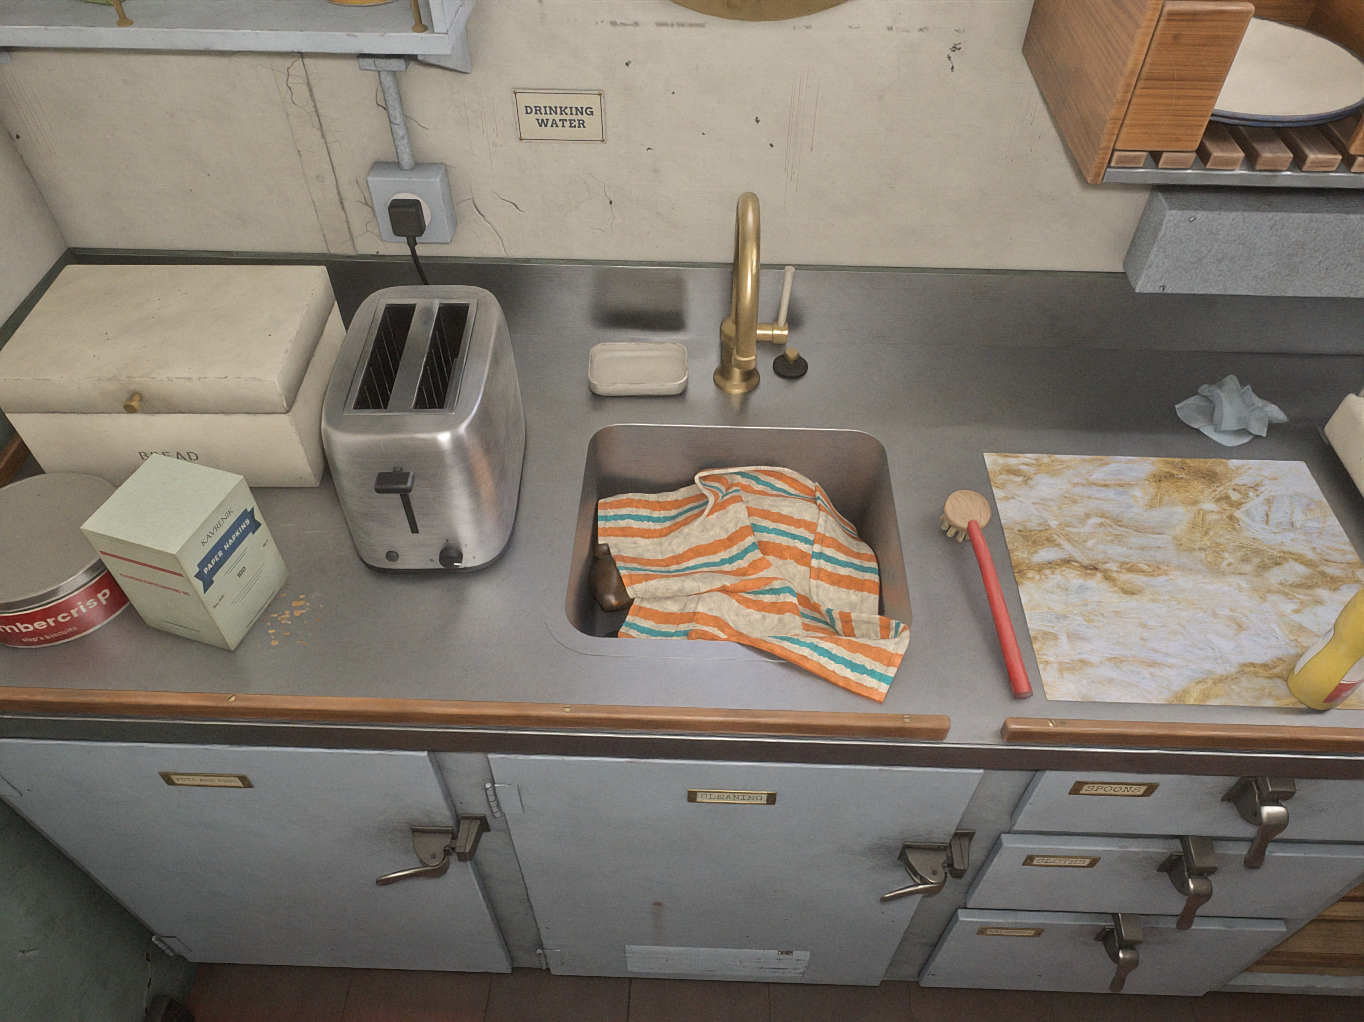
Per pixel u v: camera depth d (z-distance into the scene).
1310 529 1.062
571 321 1.273
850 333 1.274
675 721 0.871
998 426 1.175
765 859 1.132
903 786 0.988
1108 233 1.160
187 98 1.072
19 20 0.842
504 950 1.408
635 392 1.199
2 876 1.132
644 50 1.019
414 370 0.941
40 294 1.164
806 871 1.154
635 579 1.093
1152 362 1.261
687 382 1.208
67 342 1.017
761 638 0.954
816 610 1.107
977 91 1.039
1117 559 1.031
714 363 1.253
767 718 0.869
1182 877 1.079
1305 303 1.218
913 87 1.038
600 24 1.001
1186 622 0.975
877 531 1.158
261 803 1.063
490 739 0.896
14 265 1.124
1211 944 1.290
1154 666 0.939
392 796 1.040
